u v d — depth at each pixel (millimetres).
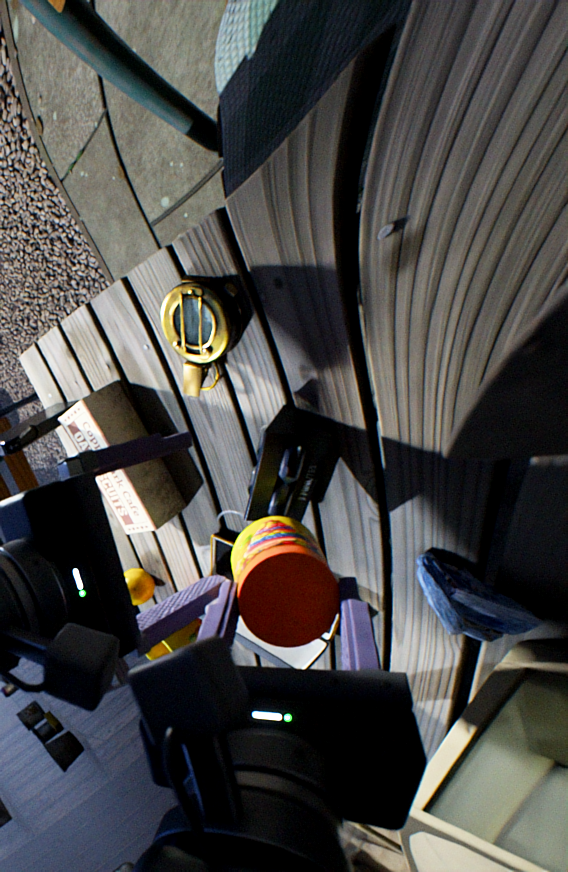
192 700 90
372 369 208
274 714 136
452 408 186
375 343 198
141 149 708
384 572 289
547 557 192
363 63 161
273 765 112
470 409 84
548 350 74
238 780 115
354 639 159
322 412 261
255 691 152
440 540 228
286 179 186
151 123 668
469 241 159
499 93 147
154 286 315
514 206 151
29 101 825
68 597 203
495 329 164
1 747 2120
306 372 252
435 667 279
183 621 259
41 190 990
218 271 254
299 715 130
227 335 269
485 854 157
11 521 220
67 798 1651
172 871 99
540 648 212
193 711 90
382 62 164
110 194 840
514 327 161
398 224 168
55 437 2026
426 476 215
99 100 713
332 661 407
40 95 798
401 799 101
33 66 779
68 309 1317
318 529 336
